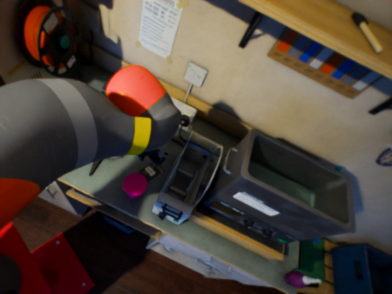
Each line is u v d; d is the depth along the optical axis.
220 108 0.962
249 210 0.619
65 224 1.479
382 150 0.823
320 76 0.691
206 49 0.773
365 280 1.172
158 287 1.446
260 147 0.618
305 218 0.536
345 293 1.239
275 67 0.730
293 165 0.624
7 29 0.550
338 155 0.916
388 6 0.519
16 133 0.206
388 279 1.397
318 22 0.453
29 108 0.224
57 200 1.251
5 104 0.219
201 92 0.933
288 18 0.442
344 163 0.938
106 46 0.936
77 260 1.388
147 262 1.500
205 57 0.799
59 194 1.074
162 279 1.474
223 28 0.697
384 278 1.419
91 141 0.284
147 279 1.451
